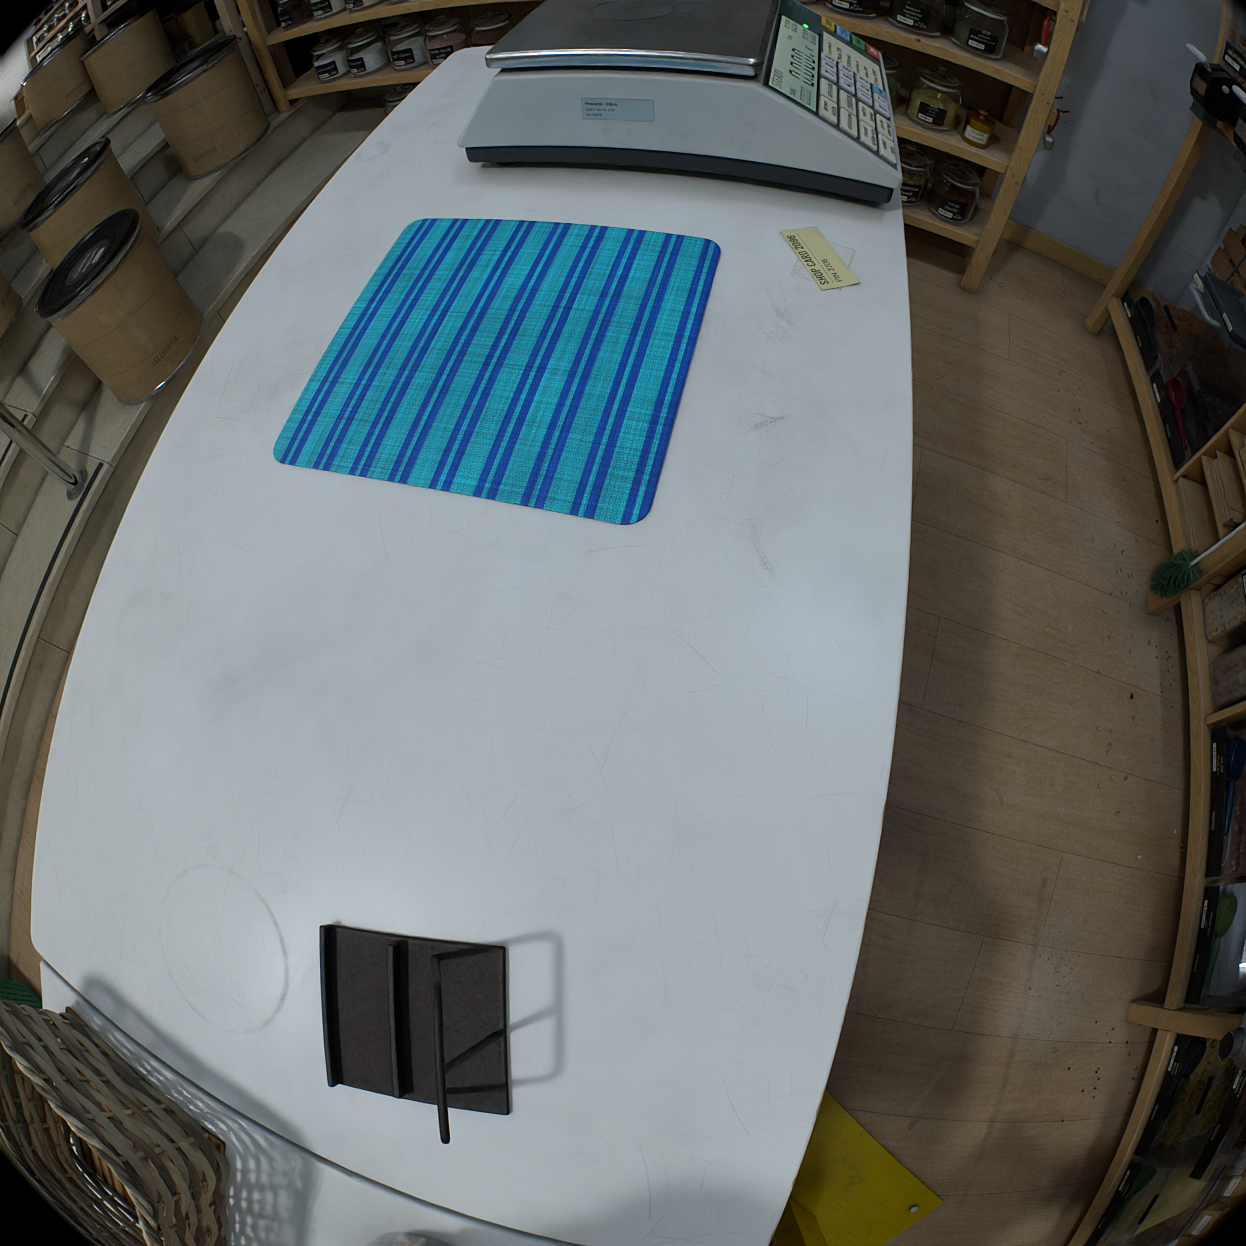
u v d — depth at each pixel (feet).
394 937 1.011
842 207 1.613
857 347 1.420
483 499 1.310
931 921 3.382
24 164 2.863
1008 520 4.249
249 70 4.287
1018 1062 2.983
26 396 3.764
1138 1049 2.853
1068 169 4.235
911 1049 3.105
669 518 1.279
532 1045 0.954
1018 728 3.750
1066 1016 3.055
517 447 1.343
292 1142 0.869
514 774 1.121
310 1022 0.958
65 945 0.967
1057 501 4.294
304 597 1.251
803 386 1.382
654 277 1.505
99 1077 0.710
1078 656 3.887
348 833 1.088
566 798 1.105
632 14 1.381
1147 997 2.998
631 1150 0.877
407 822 1.095
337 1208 0.795
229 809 1.102
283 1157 0.835
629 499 1.290
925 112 3.732
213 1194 0.705
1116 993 3.055
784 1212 2.564
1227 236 3.091
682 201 1.625
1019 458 4.424
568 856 1.070
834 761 1.109
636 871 1.059
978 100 4.002
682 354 1.414
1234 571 3.340
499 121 1.512
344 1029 0.946
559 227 1.592
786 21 1.538
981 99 3.977
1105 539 4.177
